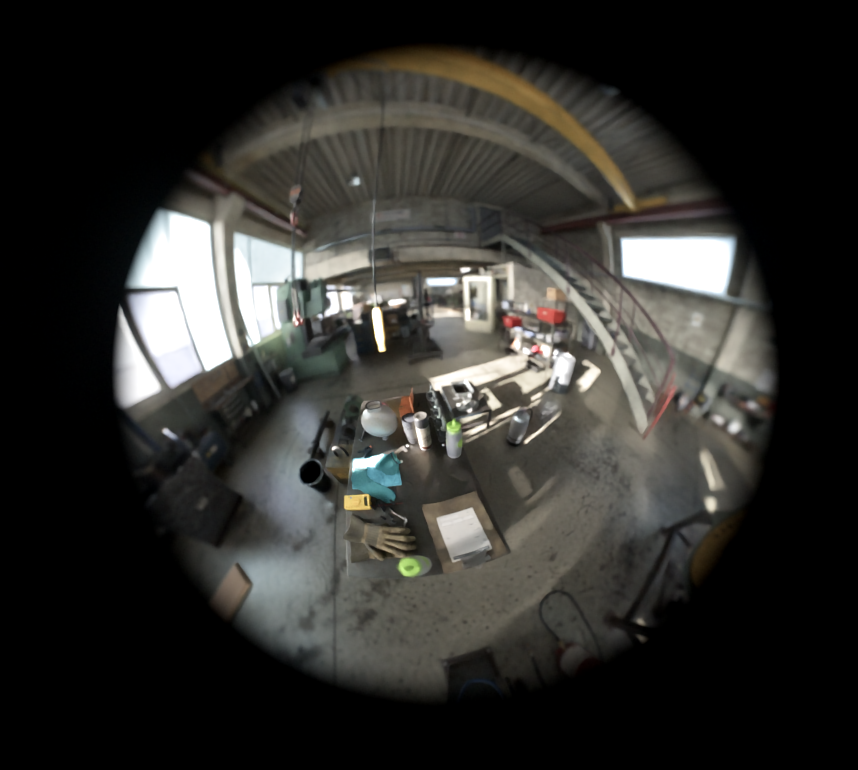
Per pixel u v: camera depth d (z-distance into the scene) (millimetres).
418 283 2982
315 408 2280
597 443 1366
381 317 1194
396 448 800
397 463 707
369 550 293
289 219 1556
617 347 1630
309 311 2746
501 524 895
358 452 745
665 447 702
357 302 11779
